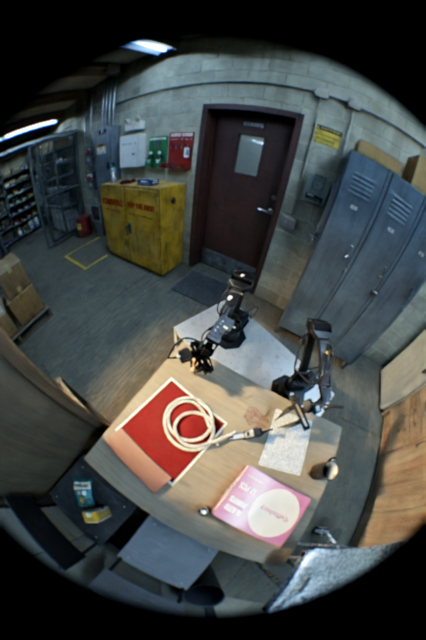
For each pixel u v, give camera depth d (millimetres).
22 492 399
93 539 447
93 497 619
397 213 740
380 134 603
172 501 506
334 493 1017
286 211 1579
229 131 1363
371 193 780
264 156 1420
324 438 697
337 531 760
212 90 955
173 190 1758
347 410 1531
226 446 667
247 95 903
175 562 454
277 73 608
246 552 377
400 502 532
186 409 746
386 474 894
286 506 463
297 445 676
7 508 240
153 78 921
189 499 519
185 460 614
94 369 1547
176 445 639
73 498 578
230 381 851
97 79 839
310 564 235
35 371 426
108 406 1366
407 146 505
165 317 2030
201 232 2377
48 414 551
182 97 1092
